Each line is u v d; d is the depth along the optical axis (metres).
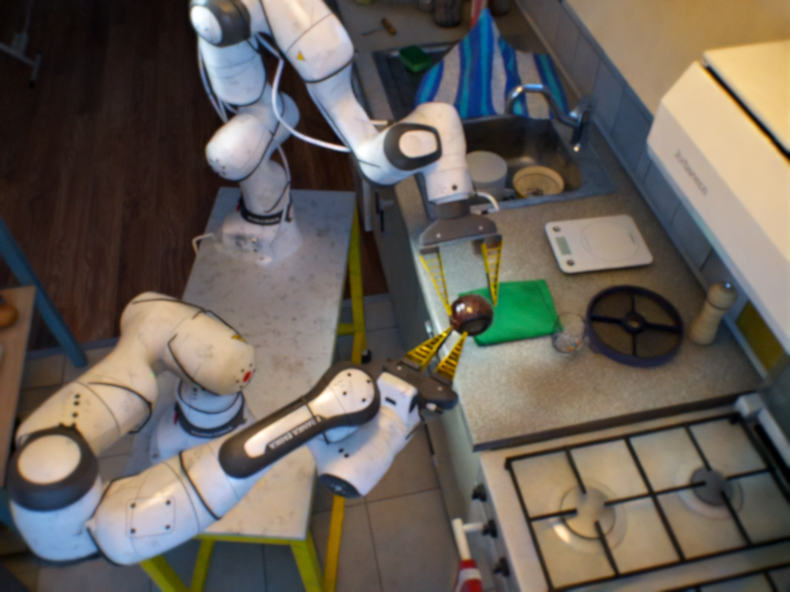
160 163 3.242
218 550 2.064
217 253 1.747
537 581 1.165
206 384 1.090
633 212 1.688
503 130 1.981
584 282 1.544
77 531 0.879
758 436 1.332
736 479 1.277
